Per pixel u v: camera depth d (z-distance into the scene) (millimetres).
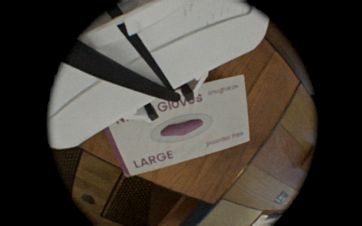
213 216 368
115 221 1613
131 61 60
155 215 687
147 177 293
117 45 50
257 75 266
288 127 320
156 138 196
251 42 88
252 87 272
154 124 190
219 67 249
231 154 311
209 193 336
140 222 1674
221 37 72
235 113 205
